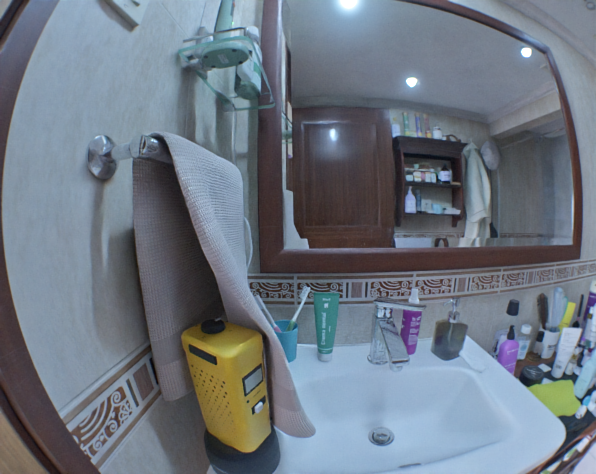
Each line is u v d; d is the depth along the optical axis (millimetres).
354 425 449
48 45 70
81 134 140
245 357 206
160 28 203
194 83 329
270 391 258
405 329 514
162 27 206
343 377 467
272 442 237
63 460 71
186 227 276
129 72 179
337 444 395
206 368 209
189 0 240
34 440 68
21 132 79
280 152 522
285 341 505
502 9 398
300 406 232
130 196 219
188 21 260
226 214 306
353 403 468
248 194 561
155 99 238
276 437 254
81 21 89
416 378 455
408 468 226
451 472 185
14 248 86
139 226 196
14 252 86
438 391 438
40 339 99
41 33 56
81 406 120
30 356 84
